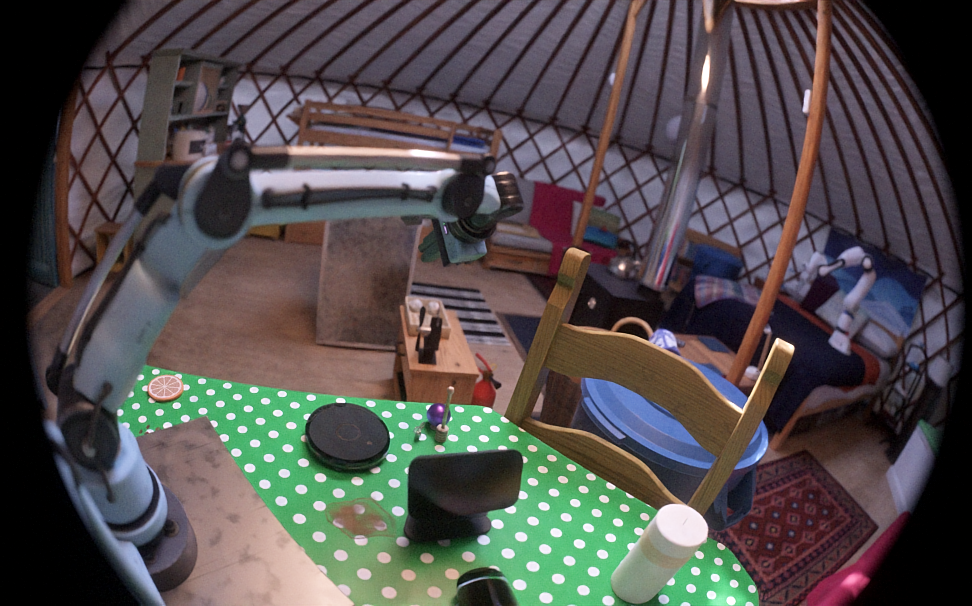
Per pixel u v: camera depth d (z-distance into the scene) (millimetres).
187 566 302
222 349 1911
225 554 360
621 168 5116
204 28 2109
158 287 271
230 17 2131
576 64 3817
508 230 4027
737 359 1626
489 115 4968
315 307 2618
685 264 4937
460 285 3576
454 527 534
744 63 2700
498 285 3785
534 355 797
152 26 1617
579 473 705
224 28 2269
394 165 351
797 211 1366
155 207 1948
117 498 234
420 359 1603
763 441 953
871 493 1699
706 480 614
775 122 3092
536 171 5328
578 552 533
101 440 224
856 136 2224
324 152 299
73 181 1619
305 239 3610
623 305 2322
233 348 1953
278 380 1850
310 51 3295
